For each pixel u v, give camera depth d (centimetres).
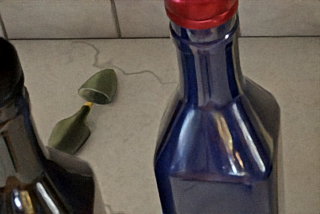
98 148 70.2
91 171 44.2
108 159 69.3
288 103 71.0
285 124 69.4
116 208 65.8
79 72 76.7
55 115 73.4
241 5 74.7
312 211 63.3
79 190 42.4
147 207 65.5
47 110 74.0
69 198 41.5
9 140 38.2
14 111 37.5
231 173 42.9
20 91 37.2
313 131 68.6
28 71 77.7
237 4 39.0
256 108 43.2
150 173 67.7
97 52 78.3
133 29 78.1
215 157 42.7
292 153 67.3
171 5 38.4
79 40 79.7
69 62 77.8
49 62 78.2
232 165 42.8
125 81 75.2
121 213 65.4
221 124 42.2
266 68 74.1
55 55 78.7
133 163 68.7
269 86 72.6
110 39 79.2
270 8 74.5
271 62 74.5
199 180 43.5
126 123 71.8
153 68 75.9
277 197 45.8
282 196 48.7
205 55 39.6
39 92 75.6
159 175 44.1
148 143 69.9
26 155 39.3
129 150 69.7
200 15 38.0
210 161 42.9
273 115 44.8
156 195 66.2
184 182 43.8
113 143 70.4
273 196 44.6
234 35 39.7
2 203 40.3
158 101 73.0
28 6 77.8
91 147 70.4
